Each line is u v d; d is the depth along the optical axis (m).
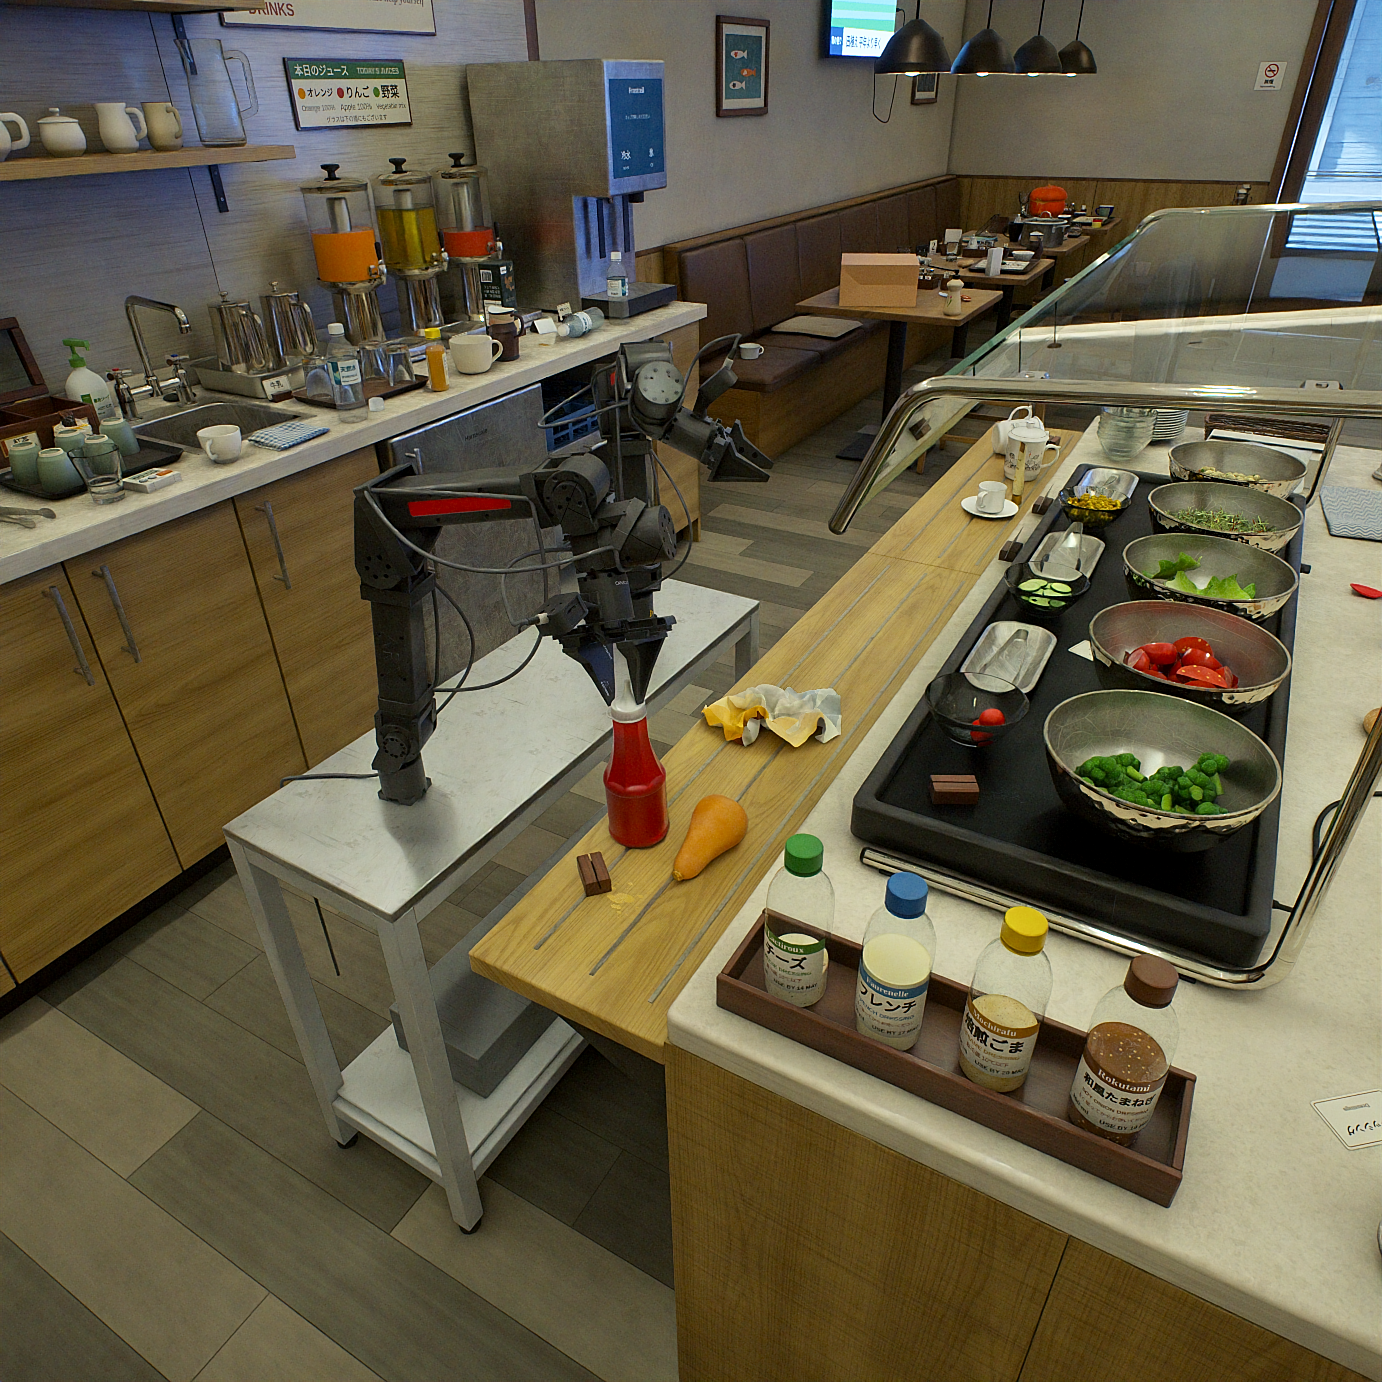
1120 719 1.112
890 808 1.067
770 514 4.078
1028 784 1.124
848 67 5.411
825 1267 0.976
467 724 1.485
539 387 2.694
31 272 2.134
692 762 1.330
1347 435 4.852
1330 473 2.115
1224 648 1.263
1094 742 1.115
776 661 1.560
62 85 2.095
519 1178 1.605
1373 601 1.598
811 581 3.520
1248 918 0.919
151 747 1.958
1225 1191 0.755
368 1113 1.551
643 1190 1.584
